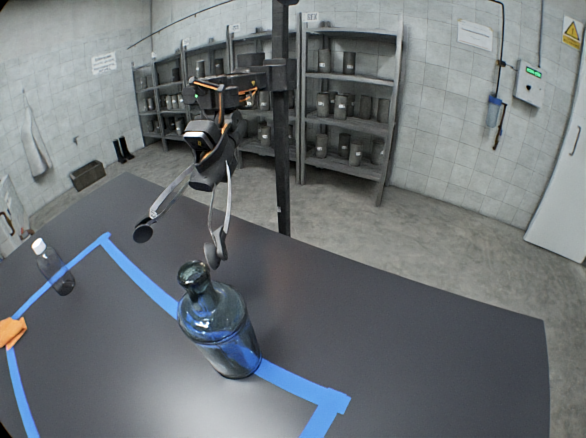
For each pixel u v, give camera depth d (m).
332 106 1.929
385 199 2.017
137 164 2.766
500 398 0.194
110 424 0.164
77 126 2.143
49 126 1.724
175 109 2.656
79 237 0.483
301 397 0.252
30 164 1.592
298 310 0.369
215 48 2.242
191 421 0.207
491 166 1.601
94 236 0.491
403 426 0.204
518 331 0.280
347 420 0.222
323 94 1.730
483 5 0.907
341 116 1.766
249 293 0.394
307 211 1.859
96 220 0.549
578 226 1.091
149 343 0.293
